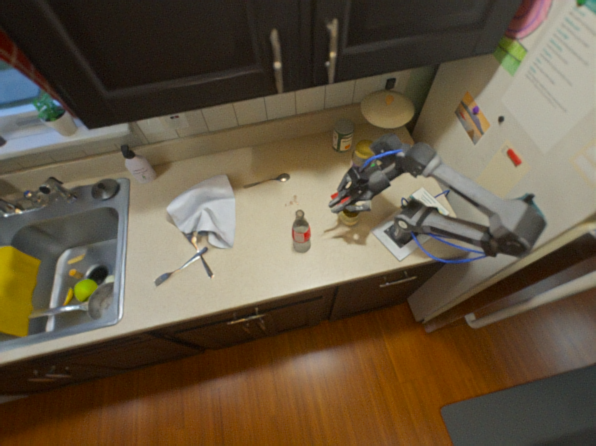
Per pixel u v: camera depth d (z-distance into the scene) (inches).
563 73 25.17
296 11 21.95
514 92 30.15
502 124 32.45
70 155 43.02
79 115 25.06
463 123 38.36
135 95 23.83
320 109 46.10
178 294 37.21
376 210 41.74
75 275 45.93
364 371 63.94
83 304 42.45
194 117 42.24
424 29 24.85
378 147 30.16
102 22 19.24
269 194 43.82
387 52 25.58
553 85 26.20
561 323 66.80
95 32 19.62
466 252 38.65
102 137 38.97
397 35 24.80
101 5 18.48
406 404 60.76
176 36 20.91
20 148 37.99
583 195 25.73
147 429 60.63
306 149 47.67
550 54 25.88
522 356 63.99
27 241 44.03
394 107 40.61
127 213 43.15
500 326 67.05
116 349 43.38
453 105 39.52
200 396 63.03
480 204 25.87
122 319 36.03
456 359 64.27
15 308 39.48
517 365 63.22
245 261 38.93
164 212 43.12
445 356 64.64
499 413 58.77
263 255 39.23
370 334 67.44
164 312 36.21
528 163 30.34
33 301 42.72
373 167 31.35
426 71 44.60
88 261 48.49
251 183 44.76
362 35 23.99
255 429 59.84
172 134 43.88
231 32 21.49
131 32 20.09
